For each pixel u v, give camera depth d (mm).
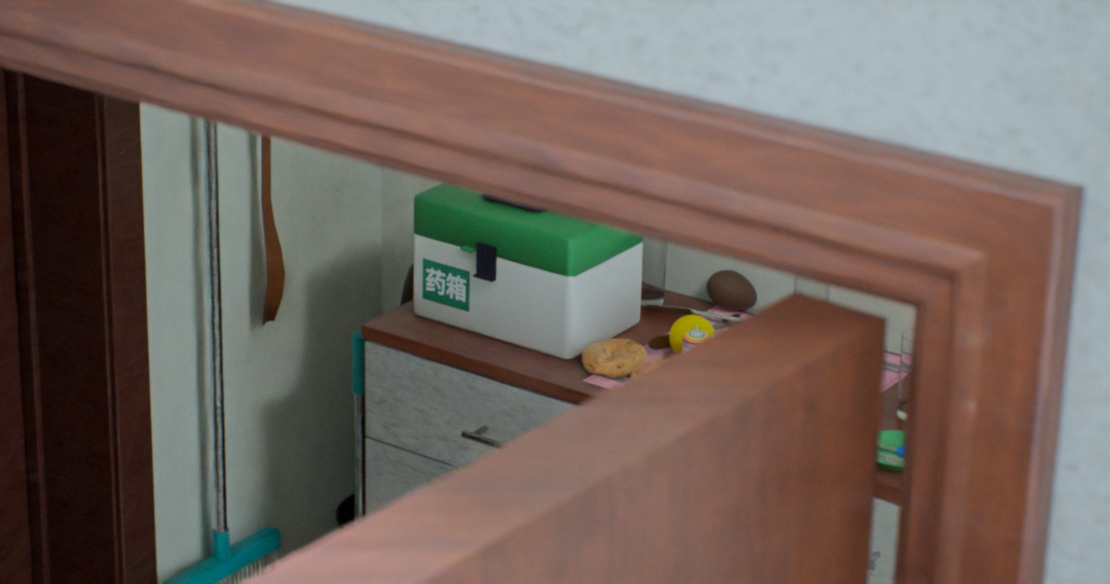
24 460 4149
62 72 1321
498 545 903
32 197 3980
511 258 3882
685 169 1116
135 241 3965
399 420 4002
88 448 4075
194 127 4032
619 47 1139
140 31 1276
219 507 4224
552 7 1153
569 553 940
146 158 3960
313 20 1215
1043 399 1051
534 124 1155
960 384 1067
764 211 1097
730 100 1114
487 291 3927
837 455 1084
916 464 1097
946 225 1051
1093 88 1017
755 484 1035
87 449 4077
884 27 1061
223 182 4118
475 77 1166
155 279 4040
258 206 4201
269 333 4299
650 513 977
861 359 1081
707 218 1121
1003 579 1085
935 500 1097
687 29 1116
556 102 1145
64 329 4026
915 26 1053
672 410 1001
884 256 1071
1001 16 1030
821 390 1060
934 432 1087
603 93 1130
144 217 3987
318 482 4504
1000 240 1039
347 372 4498
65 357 4044
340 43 1206
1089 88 1018
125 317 3986
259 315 4267
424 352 3933
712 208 1111
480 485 939
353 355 4225
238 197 4156
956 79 1050
